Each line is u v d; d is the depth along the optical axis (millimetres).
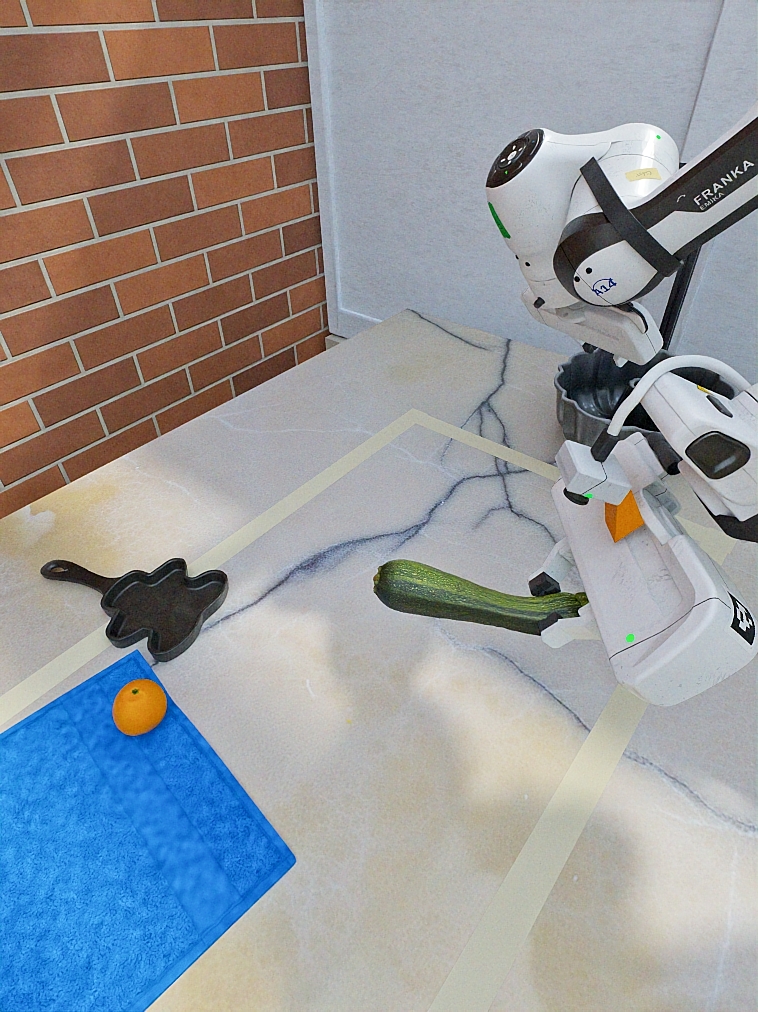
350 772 542
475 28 1044
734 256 976
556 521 797
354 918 455
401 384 1093
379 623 671
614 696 595
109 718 583
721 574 341
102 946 441
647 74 923
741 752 549
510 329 1315
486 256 1259
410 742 562
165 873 477
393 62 1168
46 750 559
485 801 520
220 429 987
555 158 562
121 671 624
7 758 553
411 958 435
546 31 979
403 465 901
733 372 361
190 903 461
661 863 480
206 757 551
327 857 488
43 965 433
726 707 584
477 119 1123
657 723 572
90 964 433
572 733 566
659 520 361
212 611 681
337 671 624
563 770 539
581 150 556
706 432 303
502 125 1100
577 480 340
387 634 659
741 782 528
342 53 1226
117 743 563
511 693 600
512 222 609
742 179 443
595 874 475
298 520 809
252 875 475
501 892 466
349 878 476
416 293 1427
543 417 997
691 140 918
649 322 673
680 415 307
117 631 662
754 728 567
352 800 522
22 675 628
